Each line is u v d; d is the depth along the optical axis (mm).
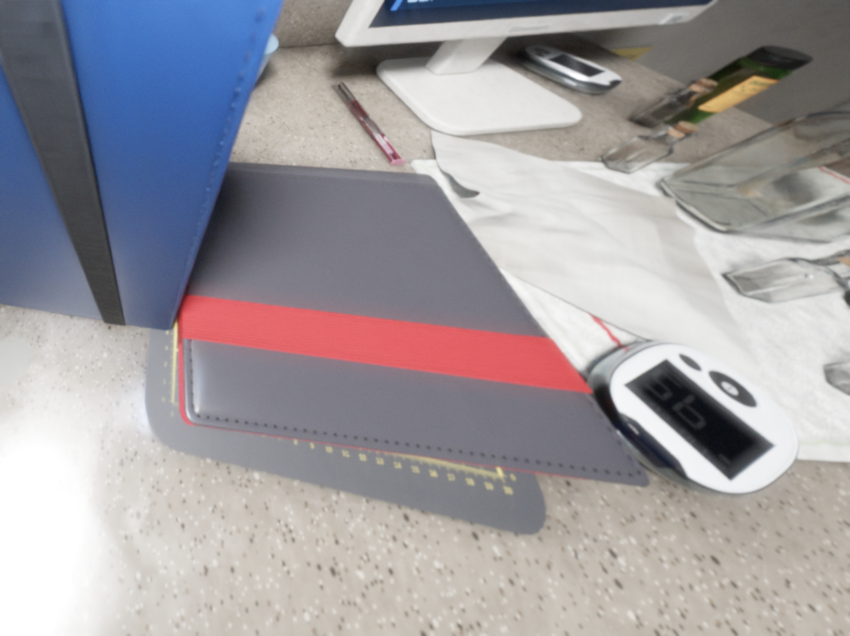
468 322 213
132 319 230
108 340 243
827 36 648
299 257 246
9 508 185
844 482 184
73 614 160
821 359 220
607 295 251
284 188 291
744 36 628
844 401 205
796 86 765
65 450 201
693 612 156
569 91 432
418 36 356
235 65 63
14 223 135
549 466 167
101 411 214
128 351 237
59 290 202
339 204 278
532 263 269
